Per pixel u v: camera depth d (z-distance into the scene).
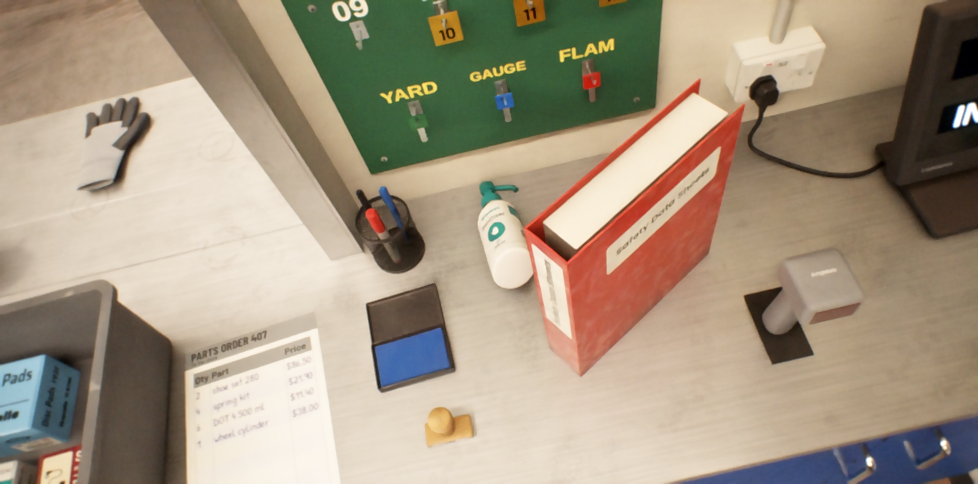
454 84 0.859
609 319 0.802
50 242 1.146
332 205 0.919
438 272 0.992
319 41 0.764
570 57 0.855
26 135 1.309
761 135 1.035
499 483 0.819
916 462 0.949
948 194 0.913
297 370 0.942
